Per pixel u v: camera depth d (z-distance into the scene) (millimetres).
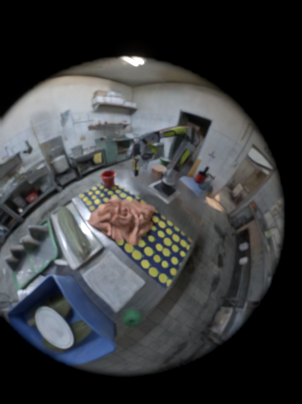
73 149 1440
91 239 380
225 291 566
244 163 1285
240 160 640
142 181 649
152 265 323
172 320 536
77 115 1025
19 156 700
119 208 418
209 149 1161
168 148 2016
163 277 292
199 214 486
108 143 1822
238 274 552
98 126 1530
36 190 1433
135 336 436
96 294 248
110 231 383
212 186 1557
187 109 782
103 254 346
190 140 248
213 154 1158
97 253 347
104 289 261
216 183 1522
